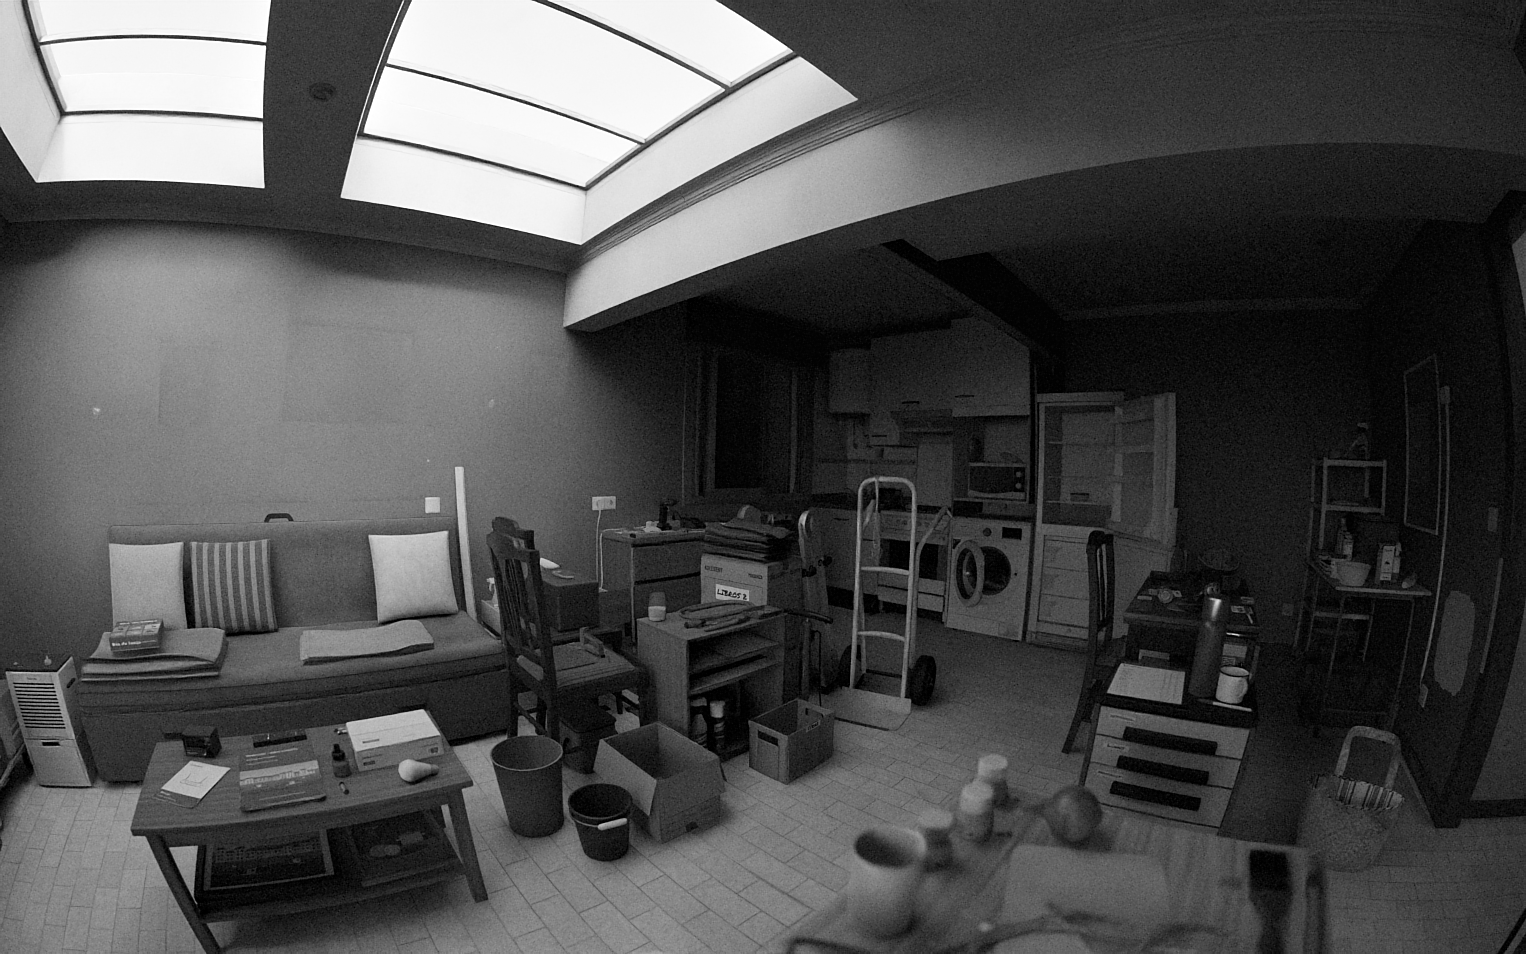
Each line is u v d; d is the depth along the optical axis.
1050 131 1.244
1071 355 3.850
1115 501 3.034
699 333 3.872
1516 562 0.652
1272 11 0.695
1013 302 2.991
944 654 3.409
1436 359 1.258
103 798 0.741
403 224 2.333
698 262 2.285
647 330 3.664
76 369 1.163
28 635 0.889
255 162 1.552
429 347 2.623
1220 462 3.089
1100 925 0.389
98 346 1.253
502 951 0.959
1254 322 2.855
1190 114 0.968
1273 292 2.598
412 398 2.576
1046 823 0.561
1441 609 1.162
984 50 1.249
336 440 2.284
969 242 2.020
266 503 2.016
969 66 1.330
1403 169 0.644
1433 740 0.971
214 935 0.590
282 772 0.905
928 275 2.229
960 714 2.509
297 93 1.122
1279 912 0.300
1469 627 0.897
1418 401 1.511
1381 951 0.456
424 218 2.309
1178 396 3.292
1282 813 1.232
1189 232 2.145
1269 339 2.788
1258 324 2.835
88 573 1.242
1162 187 1.191
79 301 1.121
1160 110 1.022
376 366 2.417
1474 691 0.764
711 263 2.225
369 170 1.984
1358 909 0.647
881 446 5.084
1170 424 2.497
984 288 2.663
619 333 3.507
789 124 1.794
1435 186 0.685
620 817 1.413
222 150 1.408
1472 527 0.967
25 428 0.929
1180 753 1.093
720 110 2.063
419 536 2.392
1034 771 1.911
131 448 1.450
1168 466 2.508
